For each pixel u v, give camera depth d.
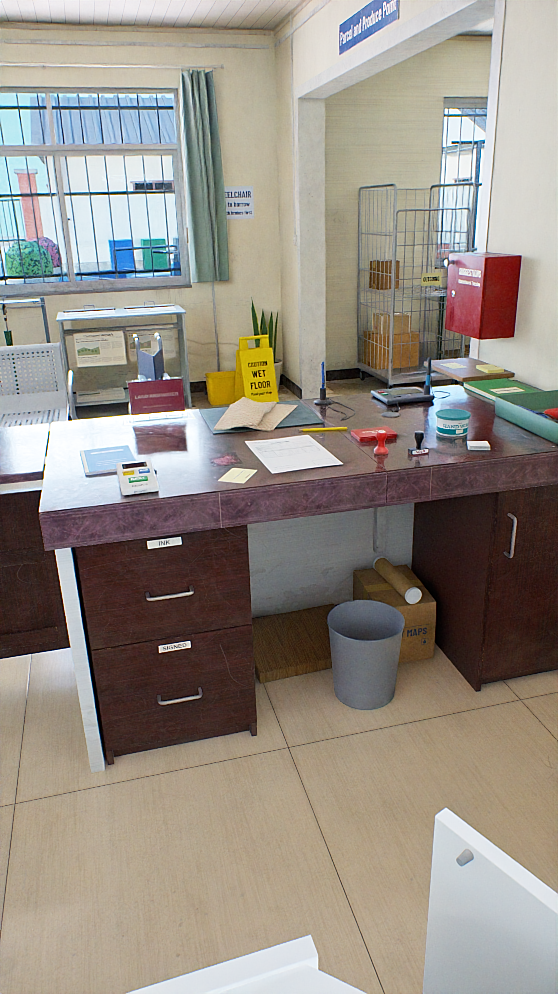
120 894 1.726
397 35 3.582
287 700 2.390
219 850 1.836
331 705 2.359
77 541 1.792
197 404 6.106
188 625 2.007
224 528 1.927
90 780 2.077
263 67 5.710
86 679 1.986
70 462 2.091
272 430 2.328
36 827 1.922
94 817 1.949
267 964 0.523
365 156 6.153
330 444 2.180
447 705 2.343
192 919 1.659
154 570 1.919
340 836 1.867
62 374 4.454
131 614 1.949
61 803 1.999
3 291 5.867
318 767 2.099
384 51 3.761
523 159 2.710
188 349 6.363
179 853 1.831
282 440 2.225
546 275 2.659
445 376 6.169
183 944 1.603
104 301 6.040
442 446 2.131
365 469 1.963
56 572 2.456
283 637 2.605
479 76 6.154
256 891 1.723
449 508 2.430
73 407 4.058
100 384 6.278
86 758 2.161
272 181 6.035
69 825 1.926
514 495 2.130
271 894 1.714
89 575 1.877
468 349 6.648
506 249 2.891
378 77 5.953
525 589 2.272
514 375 2.942
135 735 2.095
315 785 2.034
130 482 1.845
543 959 0.581
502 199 2.876
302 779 2.057
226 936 1.618
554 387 2.693
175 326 5.917
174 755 2.163
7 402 4.372
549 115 2.533
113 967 1.559
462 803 1.958
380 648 2.222
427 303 6.777
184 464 2.045
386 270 6.232
